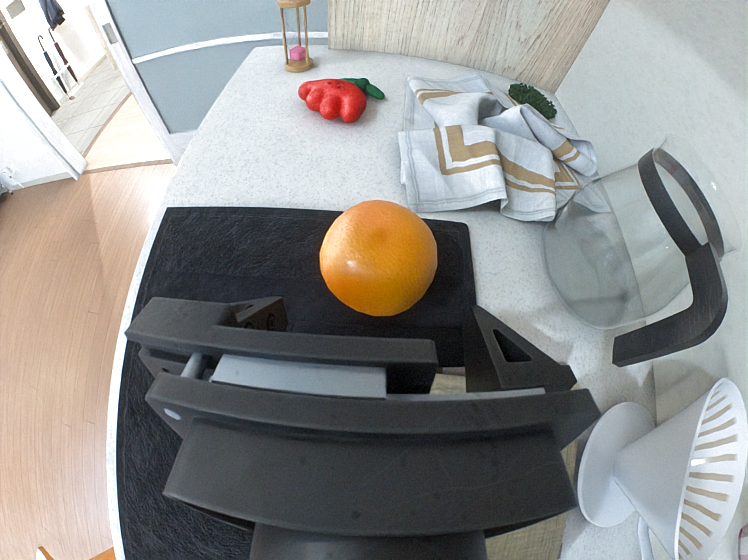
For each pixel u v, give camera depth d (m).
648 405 0.161
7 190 0.991
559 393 0.052
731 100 0.079
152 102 0.845
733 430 0.075
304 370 0.059
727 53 0.064
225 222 0.176
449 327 0.166
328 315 0.161
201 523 0.105
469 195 0.198
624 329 0.185
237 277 0.163
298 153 0.210
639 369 0.173
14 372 0.685
